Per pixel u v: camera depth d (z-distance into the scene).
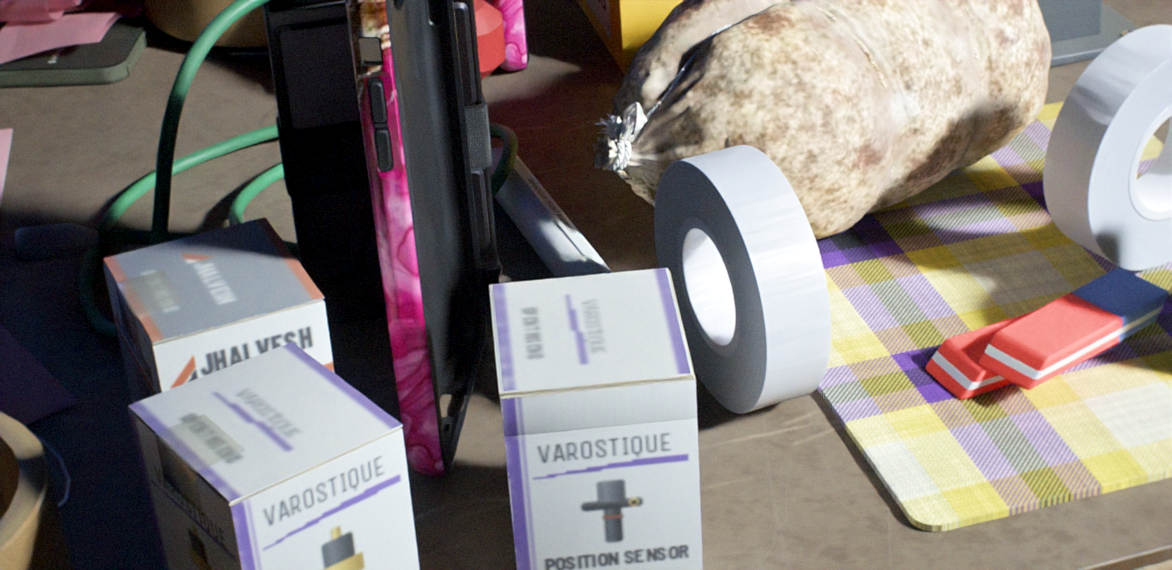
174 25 0.831
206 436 0.486
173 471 0.487
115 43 0.829
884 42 0.647
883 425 0.590
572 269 0.652
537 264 0.681
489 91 0.791
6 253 0.707
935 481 0.567
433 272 0.608
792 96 0.630
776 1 0.660
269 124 0.778
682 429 0.503
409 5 0.576
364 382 0.628
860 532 0.554
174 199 0.732
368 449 0.482
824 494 0.569
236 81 0.811
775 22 0.641
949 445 0.580
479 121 0.629
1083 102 0.621
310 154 0.623
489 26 0.745
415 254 0.541
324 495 0.479
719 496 0.571
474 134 0.631
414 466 0.576
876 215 0.690
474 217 0.622
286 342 0.536
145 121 0.786
